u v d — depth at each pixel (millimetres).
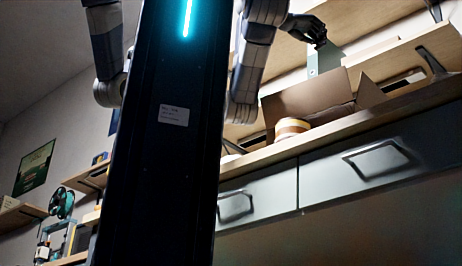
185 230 767
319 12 2073
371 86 1440
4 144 4539
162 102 859
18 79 4158
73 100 3903
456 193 1079
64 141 3719
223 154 2364
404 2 1998
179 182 801
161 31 927
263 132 2162
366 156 1146
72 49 3805
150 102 853
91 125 3530
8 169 4238
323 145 1245
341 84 1400
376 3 2013
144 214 764
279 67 2380
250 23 1364
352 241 1344
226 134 2216
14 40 3753
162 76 882
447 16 1925
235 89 1460
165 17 942
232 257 1507
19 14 3519
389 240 1325
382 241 1333
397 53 1720
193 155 828
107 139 3298
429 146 1051
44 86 4220
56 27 3612
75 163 3463
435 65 1745
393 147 1108
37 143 4040
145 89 865
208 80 904
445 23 1595
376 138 1148
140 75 875
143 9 942
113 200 764
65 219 2770
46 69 4026
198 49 927
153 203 775
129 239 741
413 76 1779
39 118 4222
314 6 2050
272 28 1372
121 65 1329
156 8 952
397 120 1137
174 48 915
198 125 855
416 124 1093
